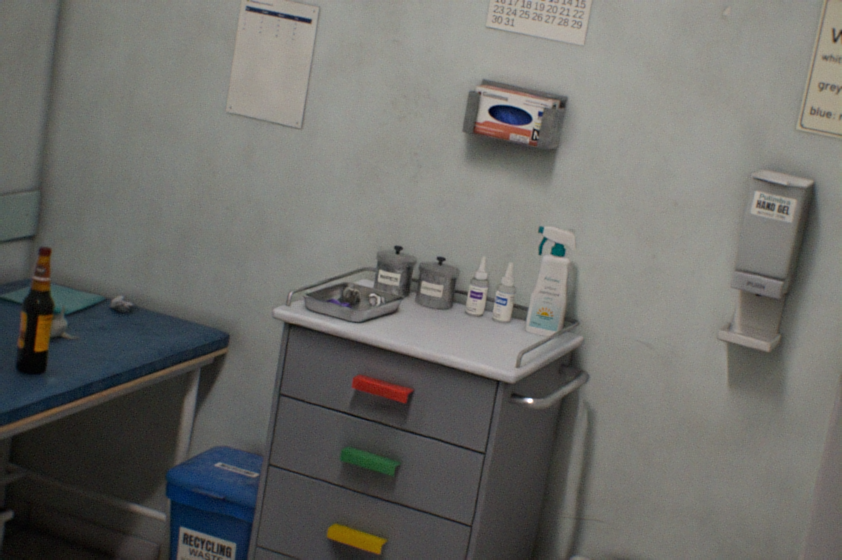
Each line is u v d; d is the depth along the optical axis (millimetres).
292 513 3778
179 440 4272
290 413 3744
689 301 3862
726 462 3882
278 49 4160
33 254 4524
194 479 4048
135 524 4522
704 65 3773
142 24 4299
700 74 3779
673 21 3785
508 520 3805
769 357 3810
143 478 4491
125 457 4504
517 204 3986
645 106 3837
